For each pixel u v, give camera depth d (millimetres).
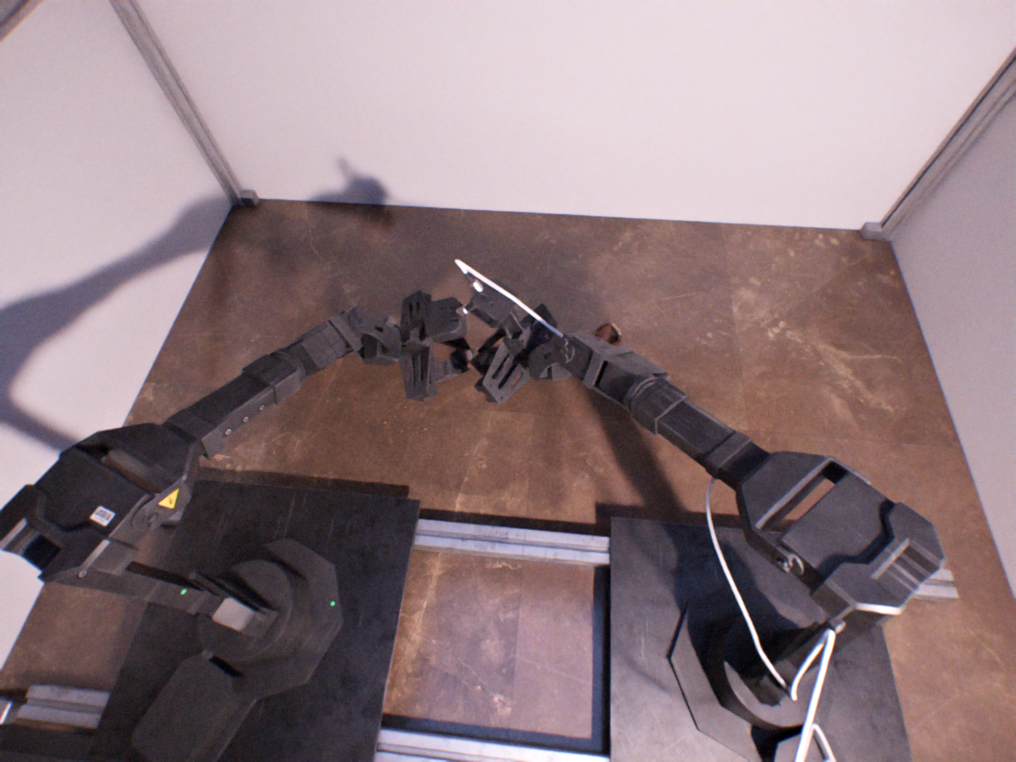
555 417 986
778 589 787
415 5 888
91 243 905
